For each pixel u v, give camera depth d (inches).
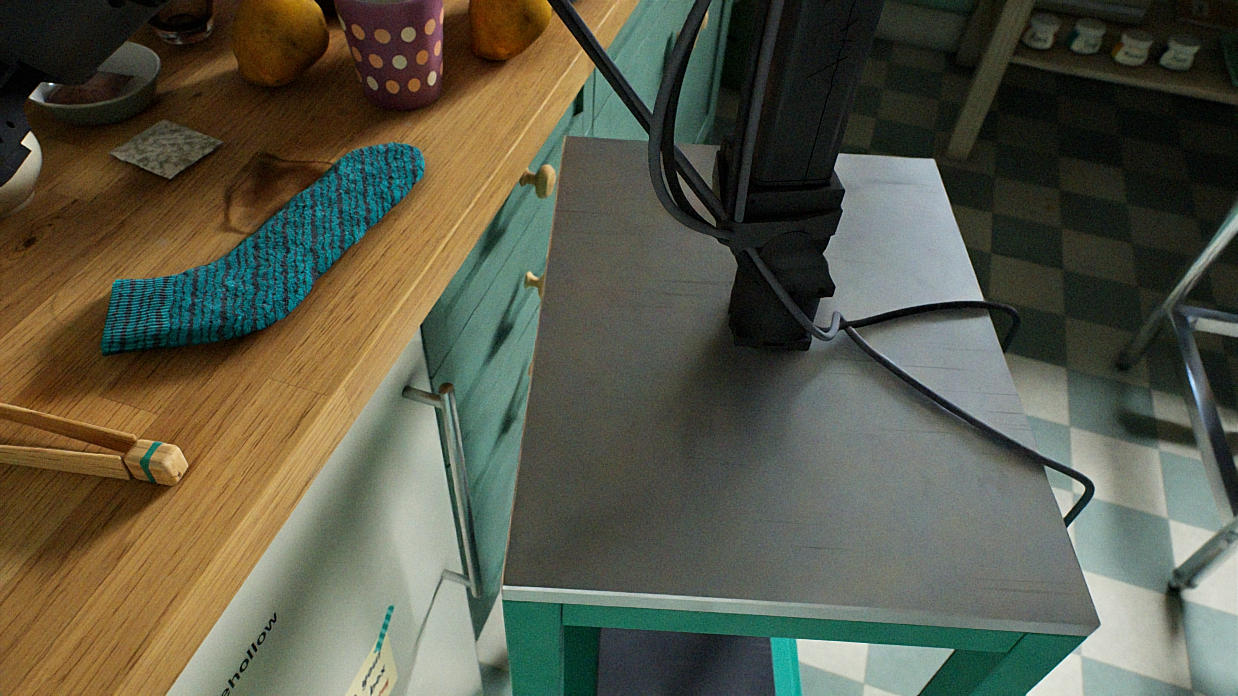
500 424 41.55
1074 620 18.93
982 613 18.91
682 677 39.98
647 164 29.41
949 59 105.81
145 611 16.86
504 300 37.11
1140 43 80.99
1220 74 82.39
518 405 43.27
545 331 23.89
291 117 28.26
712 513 20.23
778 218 19.70
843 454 21.59
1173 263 81.78
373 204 24.56
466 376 34.99
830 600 18.91
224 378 20.82
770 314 22.76
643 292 25.15
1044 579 19.56
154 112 28.00
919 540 20.05
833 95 17.91
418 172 25.78
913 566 19.59
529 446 21.24
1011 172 90.46
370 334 22.03
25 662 16.11
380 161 25.88
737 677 40.12
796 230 19.91
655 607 19.13
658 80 55.55
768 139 18.61
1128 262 81.56
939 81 102.19
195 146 26.50
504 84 30.33
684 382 22.91
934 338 24.51
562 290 25.03
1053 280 79.30
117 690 15.86
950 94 100.34
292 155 26.89
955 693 23.08
